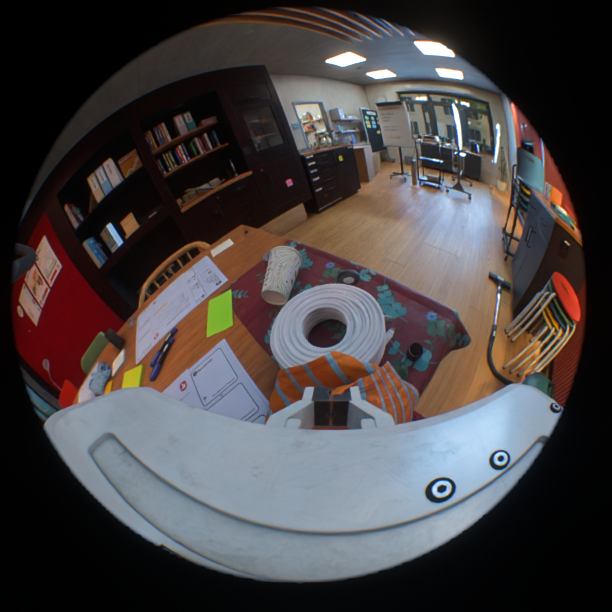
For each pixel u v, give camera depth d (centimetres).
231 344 34.5
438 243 139.2
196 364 33.1
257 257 54.6
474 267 106.9
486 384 54.2
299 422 6.2
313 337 30.6
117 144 59.5
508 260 93.0
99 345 58.3
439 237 144.4
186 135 106.4
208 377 30.2
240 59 81.4
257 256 55.1
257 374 28.6
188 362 34.1
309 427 7.7
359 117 330.9
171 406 5.3
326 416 7.9
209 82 67.3
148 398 5.3
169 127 99.0
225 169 171.0
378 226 183.7
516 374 43.4
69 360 70.8
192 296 51.4
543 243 26.3
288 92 205.1
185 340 39.2
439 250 133.0
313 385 20.7
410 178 290.9
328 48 77.4
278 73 160.8
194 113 105.7
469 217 153.2
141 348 42.5
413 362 22.1
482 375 58.9
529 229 44.3
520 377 40.0
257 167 154.4
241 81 83.0
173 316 47.6
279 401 22.7
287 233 227.6
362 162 280.3
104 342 59.5
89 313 91.5
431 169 336.2
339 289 28.8
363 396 9.9
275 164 164.1
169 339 39.3
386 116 201.8
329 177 218.1
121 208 108.8
